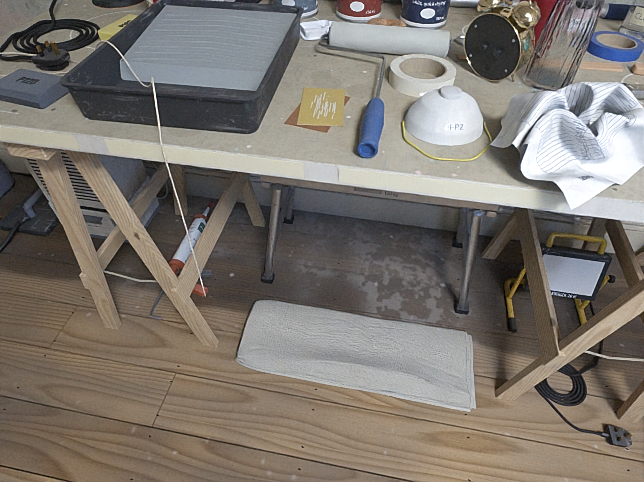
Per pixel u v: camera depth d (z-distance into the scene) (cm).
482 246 154.7
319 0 103.6
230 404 114.0
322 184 107.3
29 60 79.2
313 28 90.0
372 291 140.3
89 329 129.4
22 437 107.7
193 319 115.3
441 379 116.2
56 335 127.9
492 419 111.9
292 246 153.9
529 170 54.5
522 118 54.4
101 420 110.8
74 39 84.6
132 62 72.2
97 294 115.1
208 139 61.8
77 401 114.2
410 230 160.0
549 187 54.9
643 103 70.2
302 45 85.1
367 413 112.7
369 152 58.7
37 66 77.5
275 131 63.4
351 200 157.3
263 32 78.2
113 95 60.5
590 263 120.2
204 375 119.6
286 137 62.3
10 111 66.6
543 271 110.0
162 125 63.7
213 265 147.3
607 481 102.0
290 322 129.5
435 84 69.2
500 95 71.7
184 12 83.3
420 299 138.2
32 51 80.5
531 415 112.7
